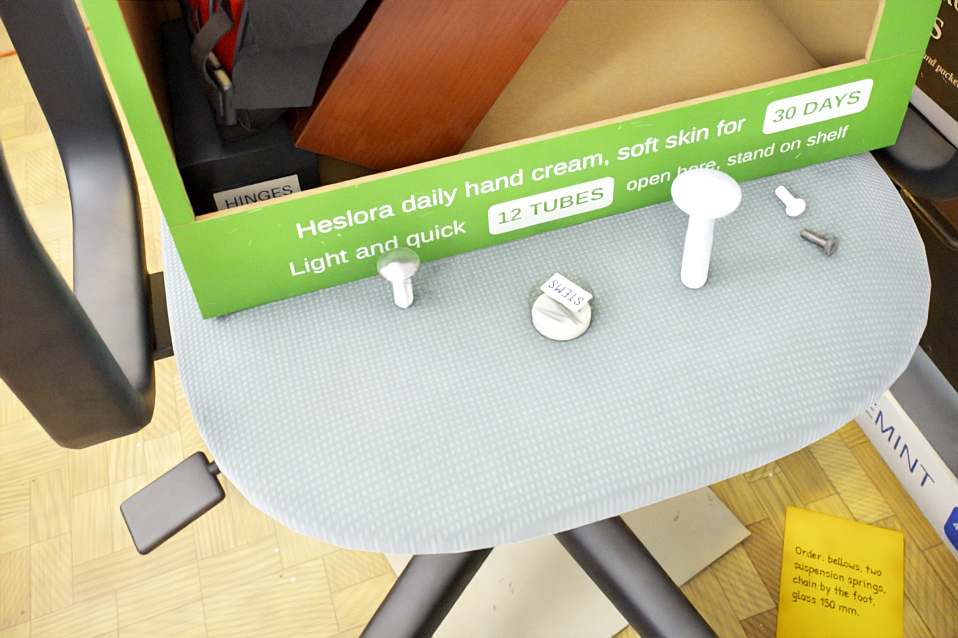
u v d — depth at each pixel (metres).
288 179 0.607
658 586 0.817
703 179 0.522
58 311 0.437
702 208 0.513
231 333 0.564
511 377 0.531
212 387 0.554
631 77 0.702
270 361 0.546
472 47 0.560
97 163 0.701
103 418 0.511
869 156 0.668
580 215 0.603
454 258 0.593
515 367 0.535
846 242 0.589
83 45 0.661
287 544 0.985
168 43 0.664
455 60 0.563
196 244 0.528
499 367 0.536
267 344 0.554
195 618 0.939
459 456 0.505
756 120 0.593
